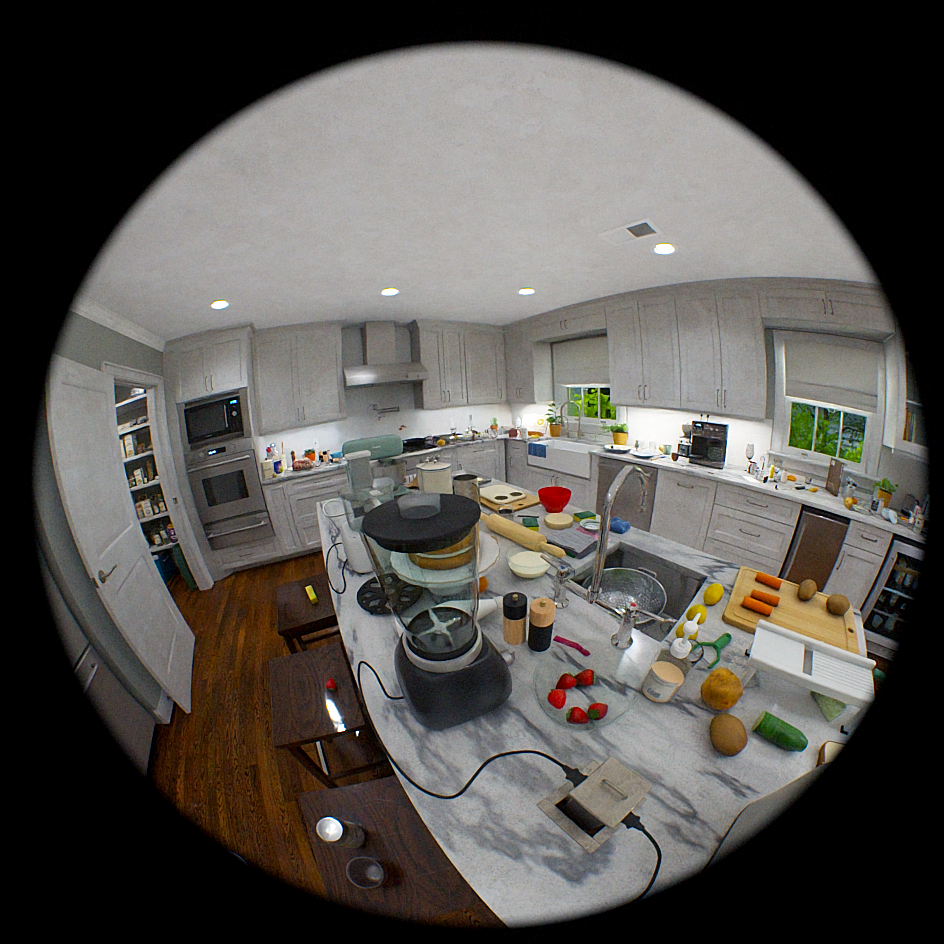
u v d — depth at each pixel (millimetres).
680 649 327
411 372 2890
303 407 2518
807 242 410
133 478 1479
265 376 2231
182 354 1457
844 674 137
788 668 224
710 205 584
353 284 1703
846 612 277
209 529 1929
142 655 555
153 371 1211
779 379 1331
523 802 226
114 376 699
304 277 1370
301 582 1196
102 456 612
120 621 495
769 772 119
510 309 2800
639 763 249
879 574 479
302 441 2870
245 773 535
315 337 2416
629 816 148
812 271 586
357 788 358
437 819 201
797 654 243
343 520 1277
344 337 2835
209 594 1810
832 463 1011
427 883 150
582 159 557
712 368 1639
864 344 553
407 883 144
